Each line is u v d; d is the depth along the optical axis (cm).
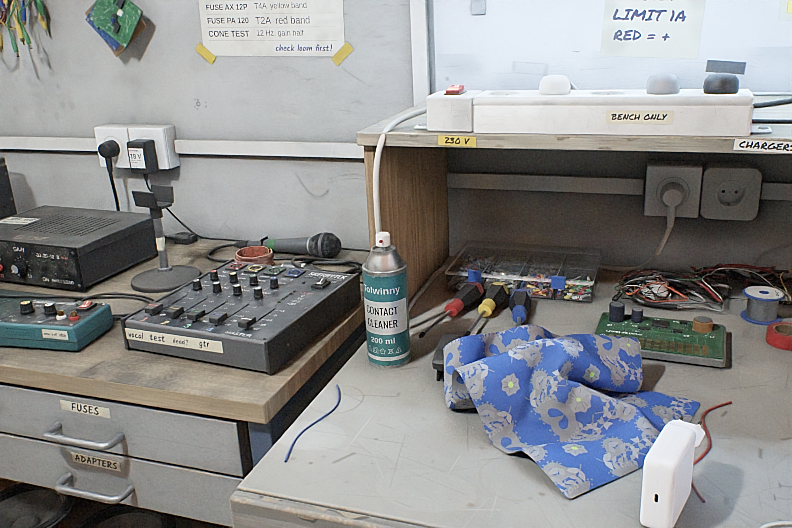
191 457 100.5
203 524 164.1
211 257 146.4
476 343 93.0
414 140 97.9
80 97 160.3
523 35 124.9
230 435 96.9
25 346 110.8
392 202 110.1
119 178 163.8
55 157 167.9
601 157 127.9
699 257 127.8
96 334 112.8
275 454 82.3
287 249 145.7
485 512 71.4
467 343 92.8
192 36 146.6
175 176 158.6
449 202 139.8
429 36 131.0
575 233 133.7
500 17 125.2
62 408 105.9
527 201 134.7
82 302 116.8
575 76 124.3
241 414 94.6
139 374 102.0
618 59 121.2
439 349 97.8
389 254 96.3
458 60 129.9
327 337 110.4
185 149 153.6
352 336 120.6
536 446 78.4
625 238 131.0
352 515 72.0
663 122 87.7
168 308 111.2
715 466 76.6
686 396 89.9
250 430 96.7
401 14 131.4
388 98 137.2
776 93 114.1
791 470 75.4
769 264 124.3
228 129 150.6
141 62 152.4
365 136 100.1
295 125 145.3
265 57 142.8
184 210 160.7
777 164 119.1
